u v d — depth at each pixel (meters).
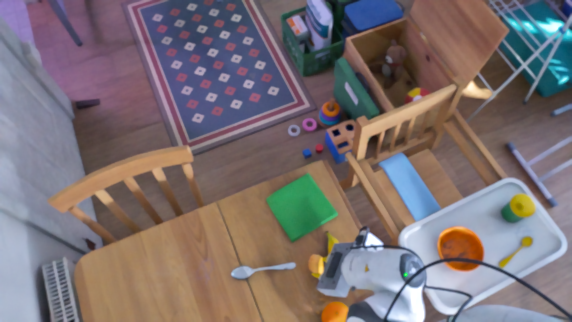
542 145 2.247
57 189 1.723
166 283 1.208
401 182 1.559
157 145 2.246
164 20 2.612
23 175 1.473
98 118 2.317
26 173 1.495
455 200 1.540
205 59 2.483
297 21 2.374
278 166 2.193
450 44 1.996
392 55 2.199
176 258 1.239
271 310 1.177
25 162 1.522
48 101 2.036
